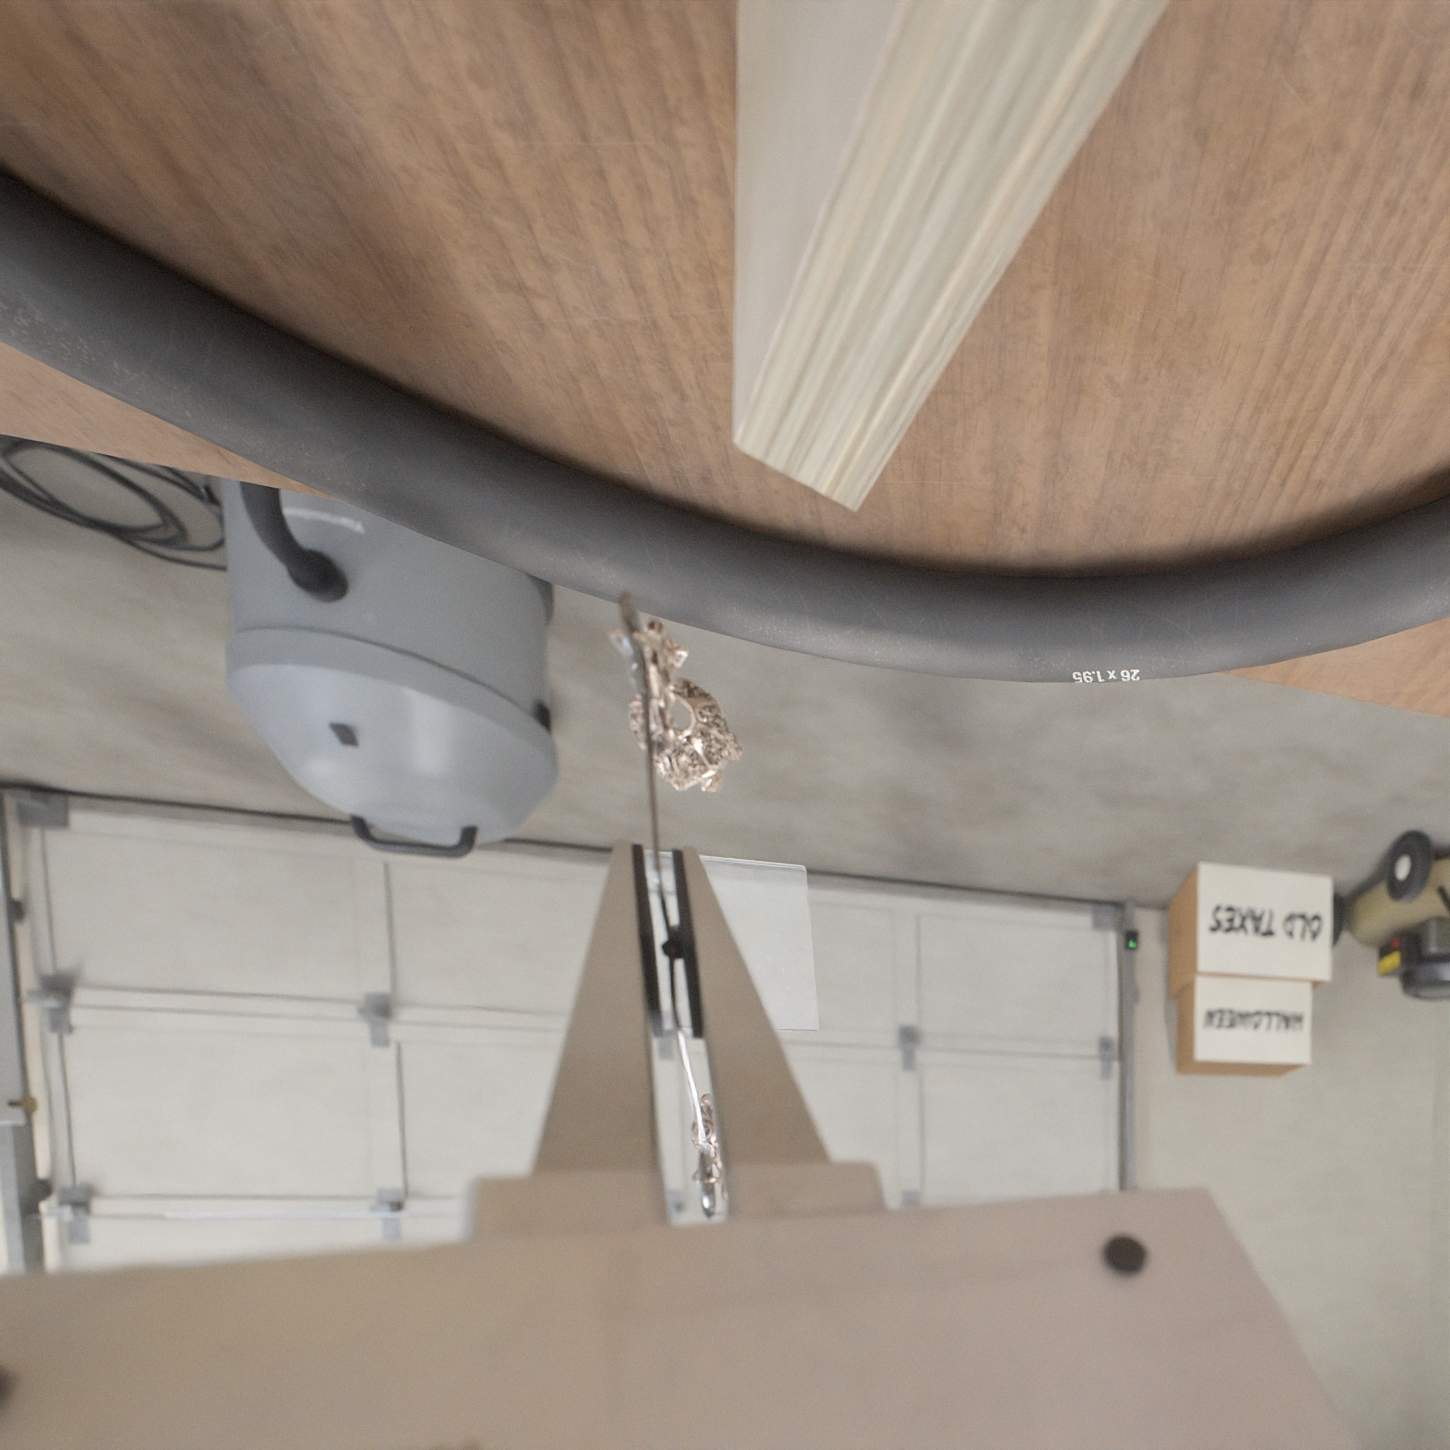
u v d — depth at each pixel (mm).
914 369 134
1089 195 196
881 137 104
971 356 234
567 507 262
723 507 286
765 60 133
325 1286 72
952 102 101
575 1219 93
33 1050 2039
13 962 1967
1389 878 2275
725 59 172
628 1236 85
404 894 2198
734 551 284
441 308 222
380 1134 2213
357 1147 2206
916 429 256
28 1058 2038
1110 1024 2761
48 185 195
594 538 268
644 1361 77
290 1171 2169
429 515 251
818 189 114
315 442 230
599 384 242
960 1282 96
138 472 1104
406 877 2196
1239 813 2092
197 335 210
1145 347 231
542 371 239
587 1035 118
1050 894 2674
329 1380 67
